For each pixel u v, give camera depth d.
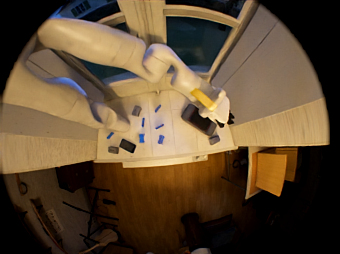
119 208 1.422
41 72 0.100
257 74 0.192
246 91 0.278
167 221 1.380
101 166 1.482
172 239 1.338
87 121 0.258
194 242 0.735
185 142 0.637
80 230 0.848
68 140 0.386
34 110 0.120
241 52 0.203
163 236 1.352
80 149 0.484
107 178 1.465
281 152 0.588
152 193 1.427
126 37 0.098
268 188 0.506
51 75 0.149
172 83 0.238
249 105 0.289
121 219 1.404
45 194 0.549
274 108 0.175
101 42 0.078
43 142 0.223
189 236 0.883
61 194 0.855
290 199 0.335
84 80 0.328
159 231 1.365
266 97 0.195
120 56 0.116
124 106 0.668
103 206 1.431
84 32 0.053
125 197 1.434
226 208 1.351
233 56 0.251
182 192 1.413
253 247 1.051
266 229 1.131
